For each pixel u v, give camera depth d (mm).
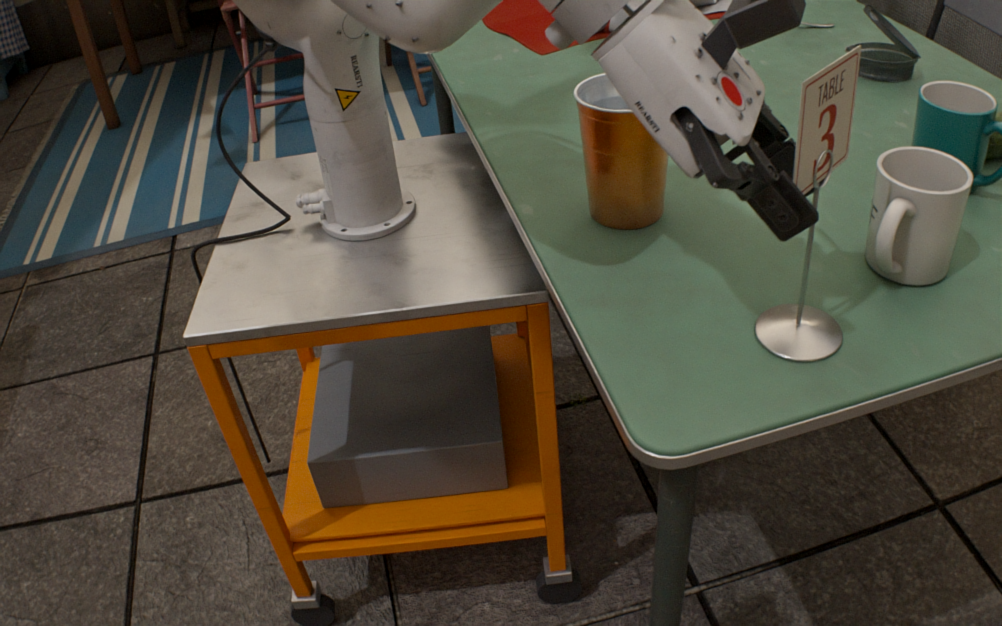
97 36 4033
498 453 1144
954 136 710
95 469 1609
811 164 518
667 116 488
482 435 1142
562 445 1543
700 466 1461
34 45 3965
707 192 800
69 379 1858
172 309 2042
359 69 922
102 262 2275
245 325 916
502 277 936
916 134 751
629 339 638
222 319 931
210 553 1415
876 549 1265
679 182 820
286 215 1072
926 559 1232
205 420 1699
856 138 862
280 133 2821
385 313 911
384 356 1301
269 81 3259
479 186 1109
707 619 1213
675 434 554
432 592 1313
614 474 1472
